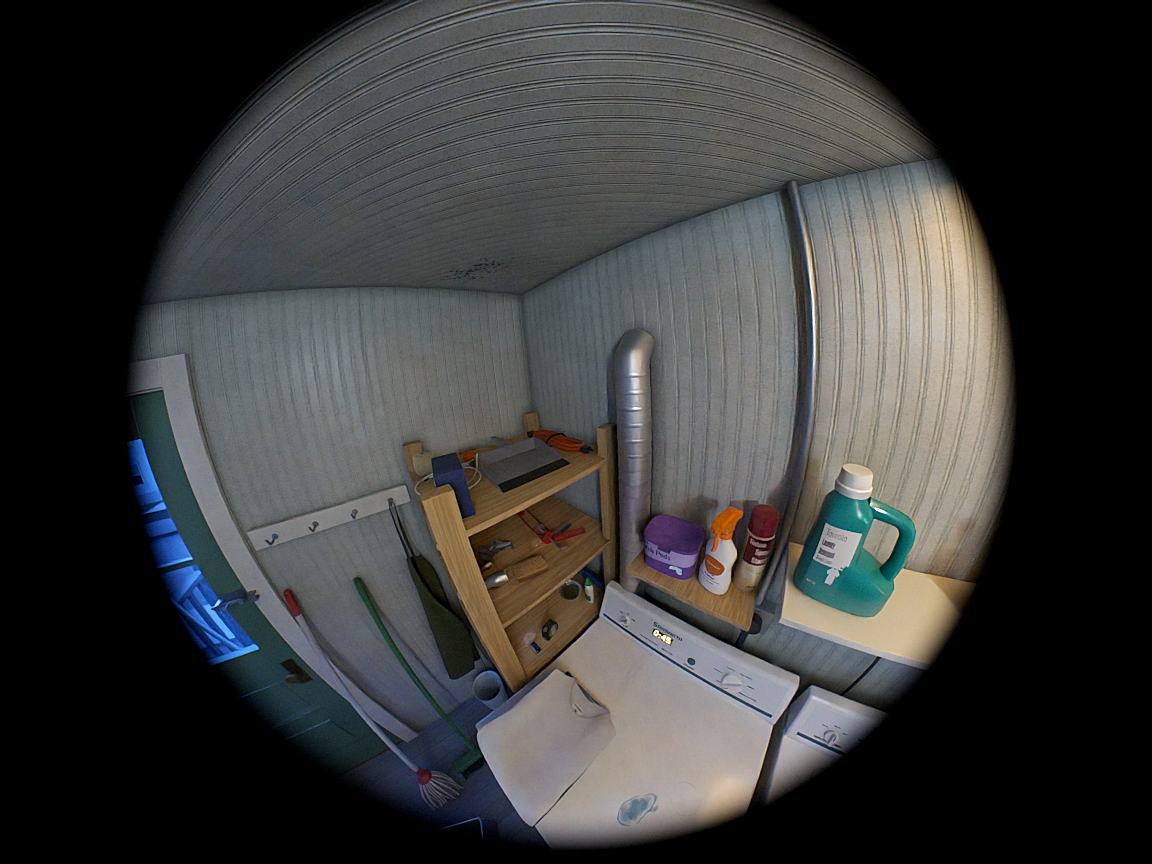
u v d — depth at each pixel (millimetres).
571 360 870
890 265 208
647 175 326
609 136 242
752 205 355
